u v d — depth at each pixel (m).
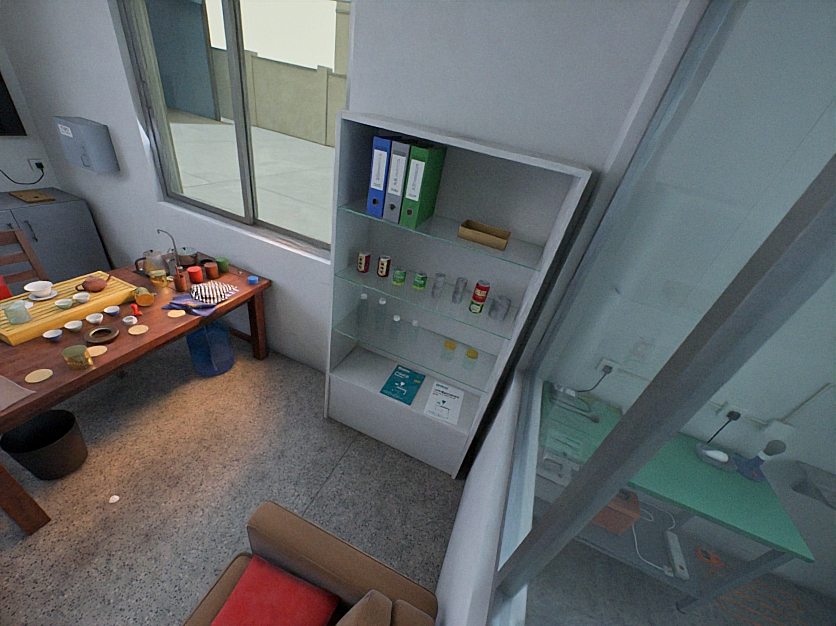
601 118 1.294
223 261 2.288
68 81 2.219
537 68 1.295
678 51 1.001
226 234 2.344
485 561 0.962
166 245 2.649
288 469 1.973
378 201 1.450
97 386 2.197
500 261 1.690
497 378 1.620
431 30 1.362
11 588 1.355
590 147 1.350
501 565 0.921
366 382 2.072
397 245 1.865
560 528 0.666
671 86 1.010
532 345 1.644
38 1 2.007
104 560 1.480
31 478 1.690
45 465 1.625
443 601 1.274
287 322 2.545
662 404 0.466
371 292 2.088
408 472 2.099
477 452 2.050
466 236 1.438
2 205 2.338
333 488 1.930
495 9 1.259
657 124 1.061
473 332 1.949
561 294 1.473
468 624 0.836
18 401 1.281
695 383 0.436
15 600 1.329
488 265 1.724
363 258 1.705
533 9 1.221
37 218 2.451
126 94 2.091
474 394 2.162
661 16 1.113
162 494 1.740
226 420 2.165
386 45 1.446
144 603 1.390
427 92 1.472
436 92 1.460
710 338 0.405
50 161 2.692
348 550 1.178
